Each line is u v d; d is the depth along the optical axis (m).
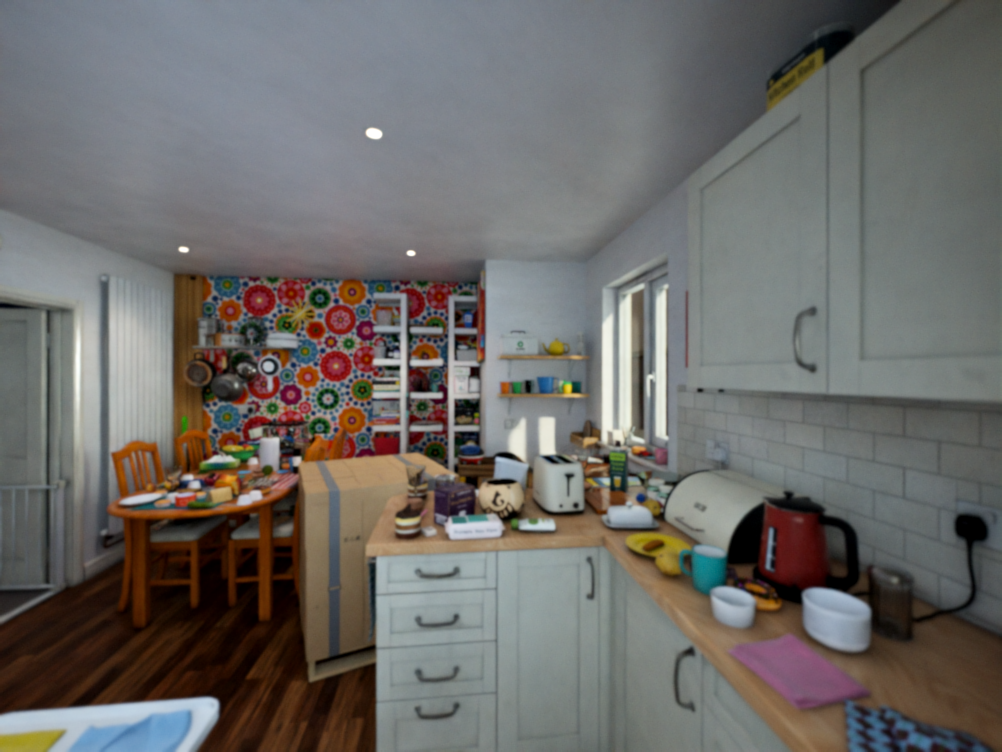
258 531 2.665
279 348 3.855
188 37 1.196
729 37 1.194
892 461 1.091
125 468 3.259
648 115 1.551
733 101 1.472
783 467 1.447
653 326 2.656
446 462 4.278
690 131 1.652
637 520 1.495
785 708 0.688
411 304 4.241
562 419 3.542
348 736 1.691
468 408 4.203
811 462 1.335
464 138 1.703
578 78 1.359
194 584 2.615
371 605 1.585
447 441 4.280
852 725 0.647
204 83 1.384
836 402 1.249
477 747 1.432
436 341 4.268
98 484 3.110
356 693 1.920
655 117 1.563
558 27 1.160
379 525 1.529
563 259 3.465
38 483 2.833
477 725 1.439
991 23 0.644
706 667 0.929
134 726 0.888
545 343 3.526
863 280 0.842
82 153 1.820
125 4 1.090
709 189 1.341
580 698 1.470
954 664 0.794
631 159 1.866
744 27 1.160
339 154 1.826
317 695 1.908
